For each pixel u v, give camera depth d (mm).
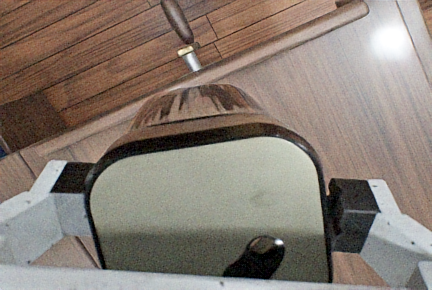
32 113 1115
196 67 584
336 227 118
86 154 549
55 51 1247
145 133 110
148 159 98
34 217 107
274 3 1175
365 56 494
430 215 551
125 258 105
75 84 1274
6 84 1285
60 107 1299
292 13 1181
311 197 103
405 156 528
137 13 1202
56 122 1211
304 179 102
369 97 508
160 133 107
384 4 476
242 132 99
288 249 106
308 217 104
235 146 99
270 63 502
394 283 110
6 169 562
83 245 596
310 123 522
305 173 101
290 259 107
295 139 99
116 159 98
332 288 79
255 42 1210
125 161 98
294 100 514
